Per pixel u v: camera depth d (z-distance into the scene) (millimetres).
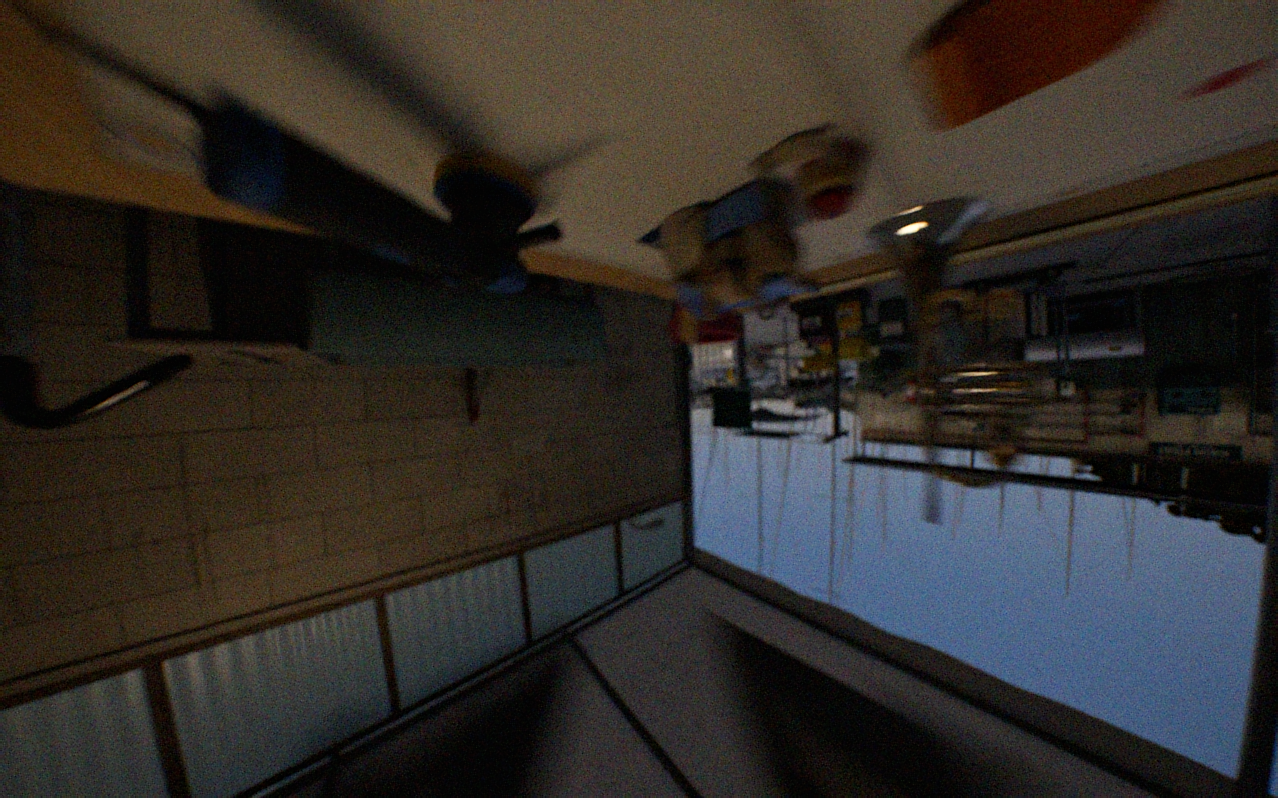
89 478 957
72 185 232
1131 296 3228
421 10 150
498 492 1981
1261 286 2510
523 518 2082
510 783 62
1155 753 1022
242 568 1218
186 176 242
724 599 2534
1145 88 191
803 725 53
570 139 255
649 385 2803
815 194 282
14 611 839
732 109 229
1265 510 2225
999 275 2746
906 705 1490
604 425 2506
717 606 2451
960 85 189
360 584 1492
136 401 1035
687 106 226
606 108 225
